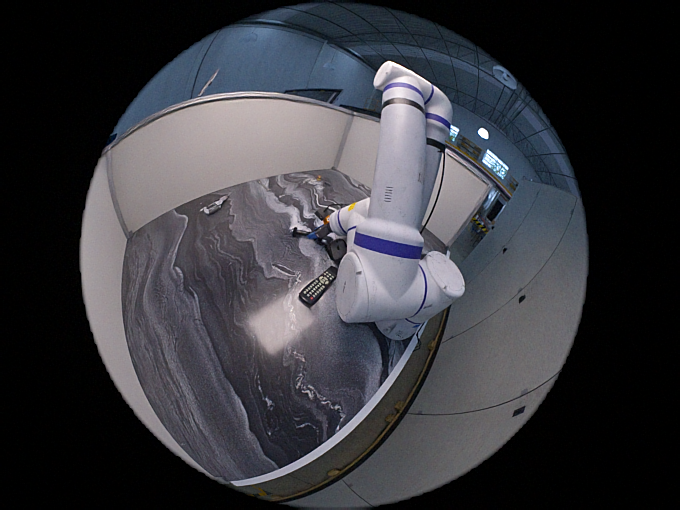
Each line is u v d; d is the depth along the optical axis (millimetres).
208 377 257
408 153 255
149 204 429
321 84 5170
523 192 808
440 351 1134
